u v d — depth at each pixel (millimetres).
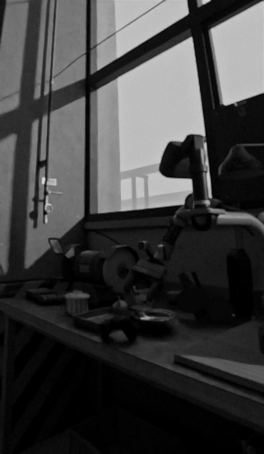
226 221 502
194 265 1388
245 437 754
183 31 1687
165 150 559
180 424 1274
